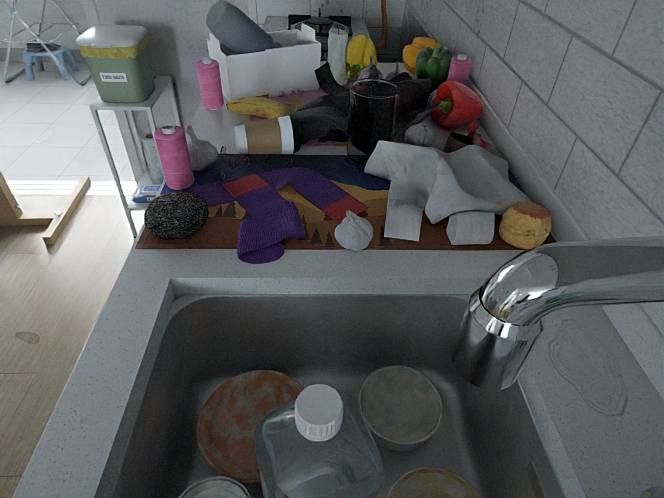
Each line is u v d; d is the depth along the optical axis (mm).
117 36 1440
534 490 439
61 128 2682
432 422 586
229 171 727
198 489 461
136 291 519
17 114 2805
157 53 1742
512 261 159
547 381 446
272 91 960
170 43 1720
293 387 601
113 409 407
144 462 450
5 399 1334
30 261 1792
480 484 551
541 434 433
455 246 601
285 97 968
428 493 542
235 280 545
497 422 528
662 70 441
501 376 174
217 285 550
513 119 767
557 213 618
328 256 578
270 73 933
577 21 583
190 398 607
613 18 513
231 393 601
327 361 656
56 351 1470
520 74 742
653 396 437
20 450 1221
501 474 515
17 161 2374
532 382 451
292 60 940
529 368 457
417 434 590
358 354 649
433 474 550
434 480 548
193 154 694
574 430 407
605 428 409
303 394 295
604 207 528
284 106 852
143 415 450
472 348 172
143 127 1942
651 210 455
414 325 612
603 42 531
